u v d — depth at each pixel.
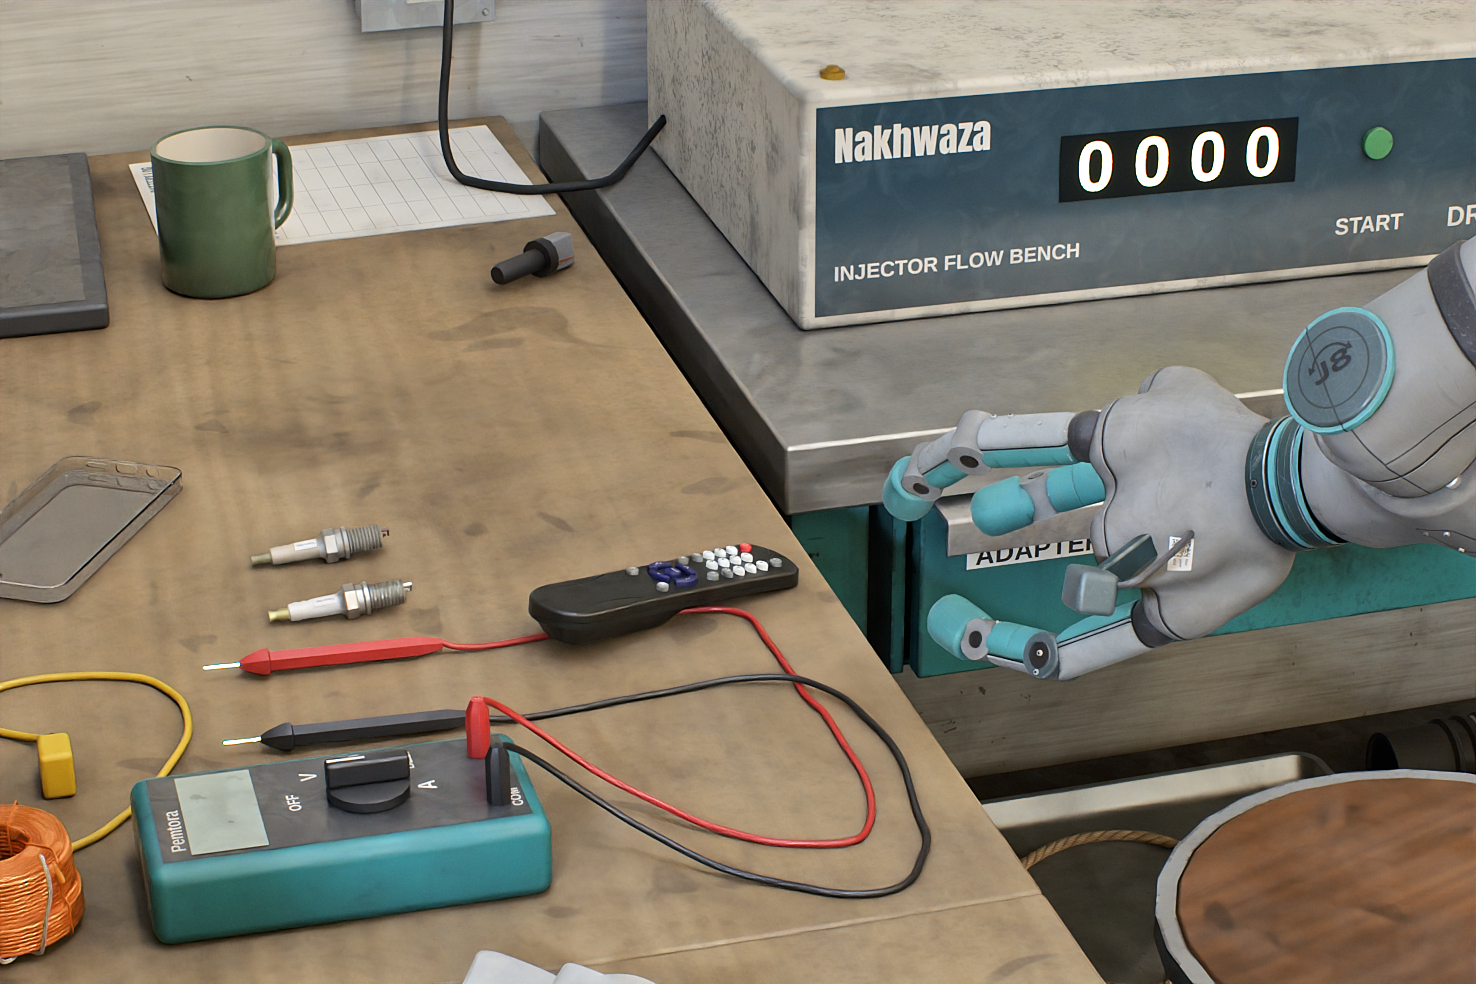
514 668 1.560
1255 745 2.765
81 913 1.331
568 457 1.798
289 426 1.841
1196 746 2.765
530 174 2.264
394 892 1.337
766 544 1.692
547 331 1.979
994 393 1.885
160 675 1.552
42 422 1.848
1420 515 1.240
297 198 2.217
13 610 1.618
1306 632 2.828
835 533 1.887
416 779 1.377
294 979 1.300
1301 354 1.217
